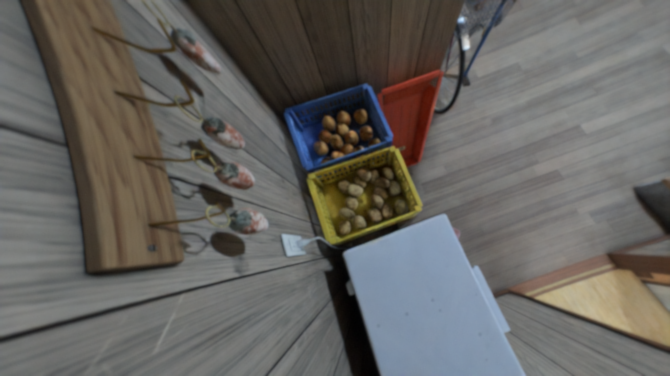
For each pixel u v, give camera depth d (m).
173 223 0.238
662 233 1.647
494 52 2.025
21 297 0.163
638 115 1.870
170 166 0.294
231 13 0.613
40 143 0.200
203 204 0.319
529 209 1.676
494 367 0.635
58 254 0.181
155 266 0.226
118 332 0.192
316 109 1.020
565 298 1.528
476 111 1.882
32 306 0.165
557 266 1.577
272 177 0.611
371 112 1.048
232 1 0.594
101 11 0.300
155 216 0.236
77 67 0.240
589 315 1.508
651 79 1.944
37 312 0.165
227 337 0.279
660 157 1.784
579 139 1.822
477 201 1.685
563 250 1.605
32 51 0.228
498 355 0.642
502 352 0.644
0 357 0.152
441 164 1.758
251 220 0.304
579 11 2.111
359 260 0.698
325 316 0.625
